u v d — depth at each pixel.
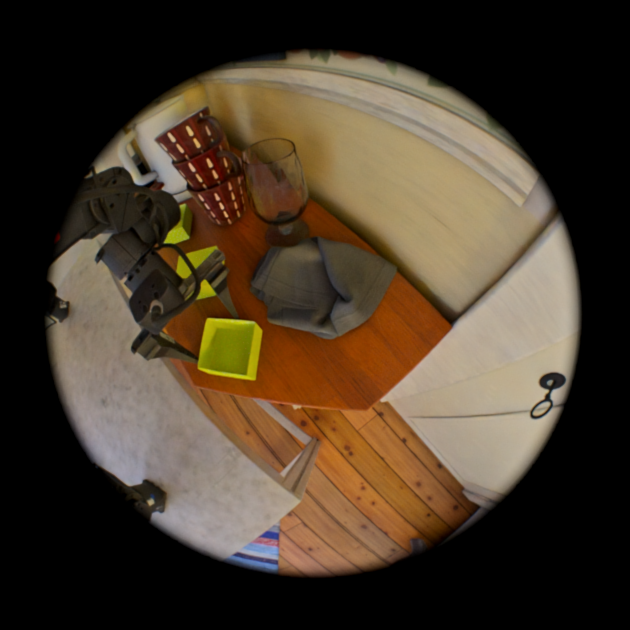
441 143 0.174
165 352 0.274
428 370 0.494
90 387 0.380
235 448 0.336
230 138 0.595
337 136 0.294
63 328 0.448
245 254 0.405
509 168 0.126
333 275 0.345
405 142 0.217
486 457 0.505
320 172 0.397
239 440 0.379
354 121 0.248
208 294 0.371
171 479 0.312
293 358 0.333
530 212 0.146
